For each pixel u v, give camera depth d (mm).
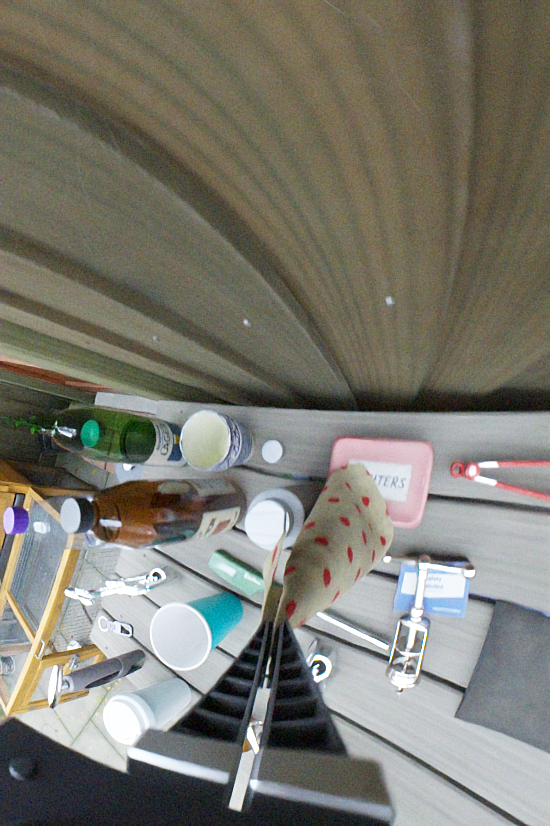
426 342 79
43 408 2044
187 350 270
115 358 444
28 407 2000
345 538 99
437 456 95
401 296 71
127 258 151
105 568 1271
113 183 93
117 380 465
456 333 60
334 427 225
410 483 104
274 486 273
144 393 532
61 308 272
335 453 192
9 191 119
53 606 855
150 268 153
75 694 860
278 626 59
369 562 90
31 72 65
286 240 95
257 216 91
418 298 62
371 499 136
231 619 208
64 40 51
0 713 1299
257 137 58
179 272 144
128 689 750
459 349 65
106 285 192
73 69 60
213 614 208
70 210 121
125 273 173
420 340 82
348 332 133
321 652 103
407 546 90
